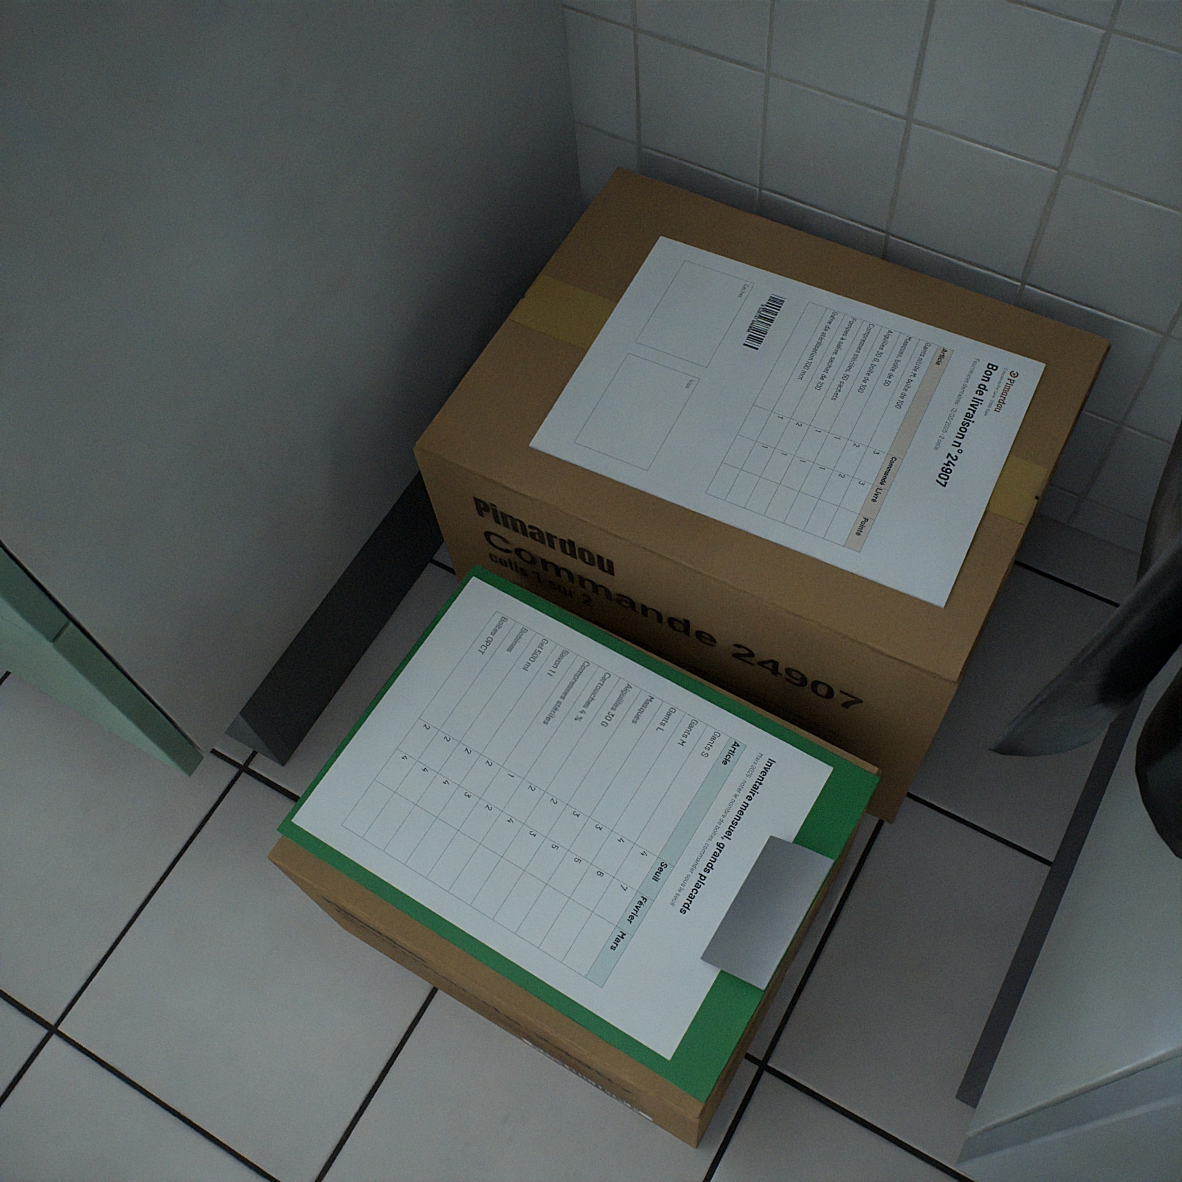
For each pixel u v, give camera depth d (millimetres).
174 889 1008
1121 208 821
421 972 910
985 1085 819
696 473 834
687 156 988
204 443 767
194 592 825
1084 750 1022
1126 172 797
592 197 1089
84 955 986
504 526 896
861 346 877
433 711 837
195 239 683
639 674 842
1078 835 912
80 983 976
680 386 869
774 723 820
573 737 823
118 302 651
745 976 730
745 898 763
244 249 723
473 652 856
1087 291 892
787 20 836
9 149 552
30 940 994
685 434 850
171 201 654
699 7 865
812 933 964
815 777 800
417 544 1100
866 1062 917
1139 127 767
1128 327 899
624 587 880
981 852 986
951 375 861
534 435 860
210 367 741
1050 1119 584
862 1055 920
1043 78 773
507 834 794
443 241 918
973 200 879
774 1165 888
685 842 785
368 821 803
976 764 1021
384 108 785
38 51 544
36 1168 913
